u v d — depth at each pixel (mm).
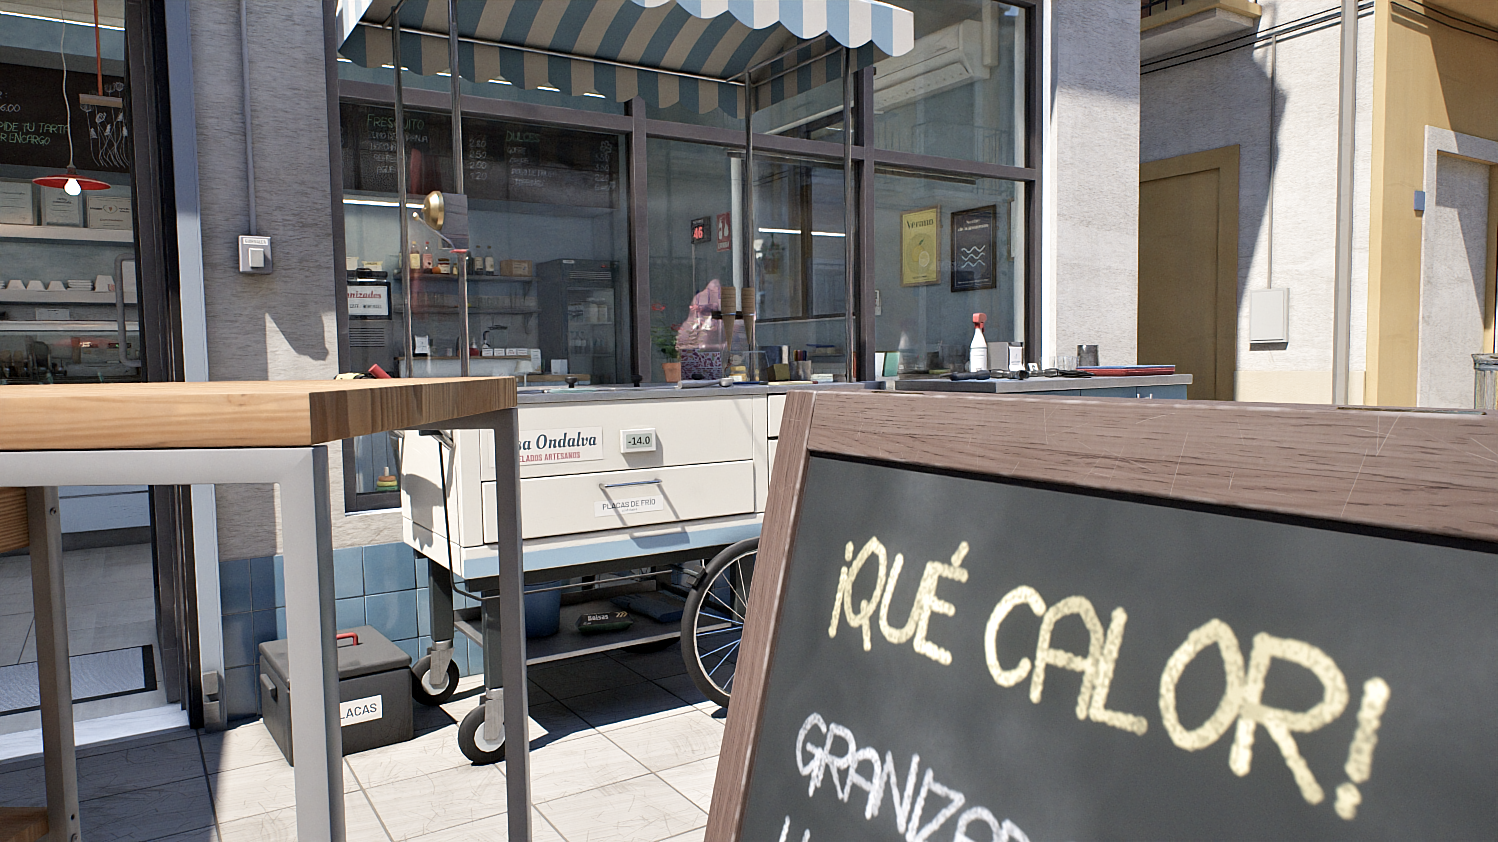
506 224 9324
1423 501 401
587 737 2598
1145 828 486
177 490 2662
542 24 3031
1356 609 420
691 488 2658
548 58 3137
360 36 2832
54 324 5489
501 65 3057
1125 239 4773
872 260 4034
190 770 2429
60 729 1148
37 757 2527
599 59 3212
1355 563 424
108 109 7069
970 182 4362
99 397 627
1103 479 540
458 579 3087
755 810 775
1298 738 431
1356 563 424
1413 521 403
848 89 2911
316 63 2799
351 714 2505
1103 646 526
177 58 2563
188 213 2593
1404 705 398
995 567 604
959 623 621
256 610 2782
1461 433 394
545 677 3098
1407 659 400
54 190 7361
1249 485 466
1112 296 4741
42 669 1142
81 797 2286
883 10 2790
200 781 2364
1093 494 551
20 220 7174
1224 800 454
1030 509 588
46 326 5459
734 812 789
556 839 2046
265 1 2722
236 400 623
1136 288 4836
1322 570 436
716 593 3604
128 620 3886
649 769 2393
